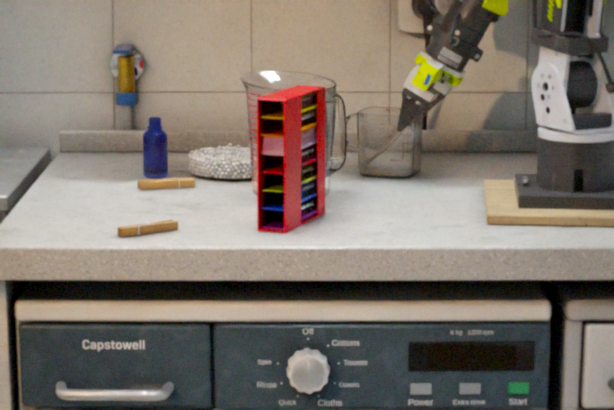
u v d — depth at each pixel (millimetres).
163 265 1772
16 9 2356
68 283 1893
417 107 2105
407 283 1896
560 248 1772
